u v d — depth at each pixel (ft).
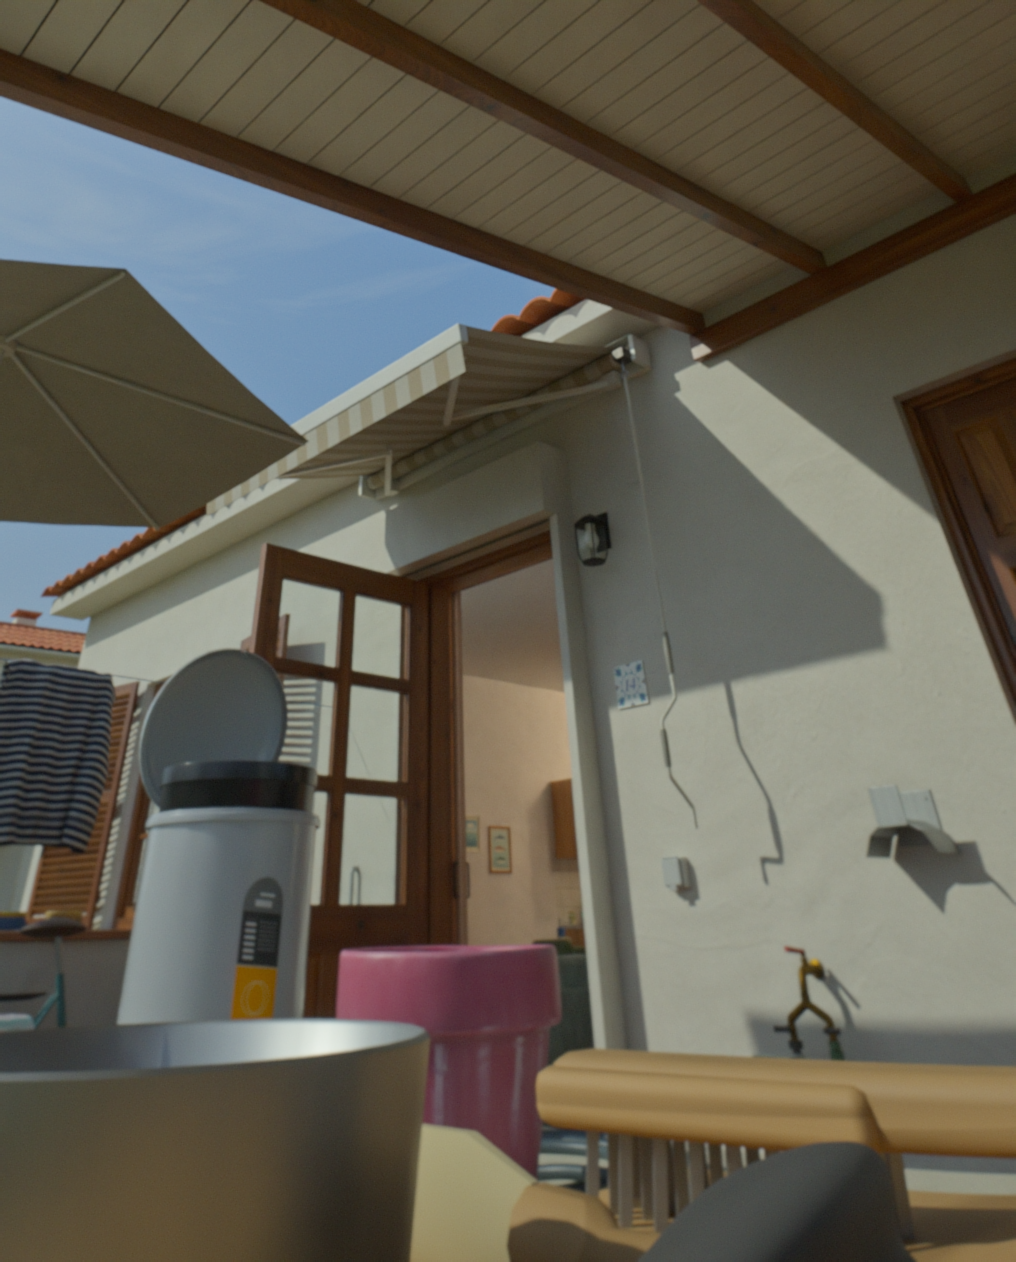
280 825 2.679
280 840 2.657
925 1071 0.632
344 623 13.466
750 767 9.727
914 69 8.819
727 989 8.956
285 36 7.216
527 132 8.222
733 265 11.877
